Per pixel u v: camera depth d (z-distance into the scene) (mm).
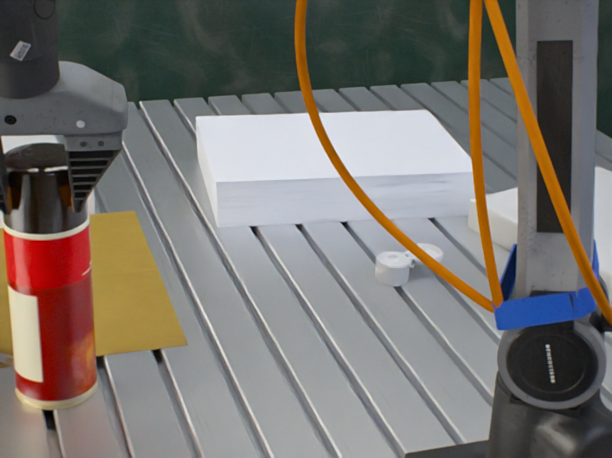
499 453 702
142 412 886
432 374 951
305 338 999
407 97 1641
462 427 881
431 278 1114
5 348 966
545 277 631
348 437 864
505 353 653
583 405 674
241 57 1879
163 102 1584
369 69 1952
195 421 877
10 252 839
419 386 943
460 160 1268
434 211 1247
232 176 1202
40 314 850
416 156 1275
